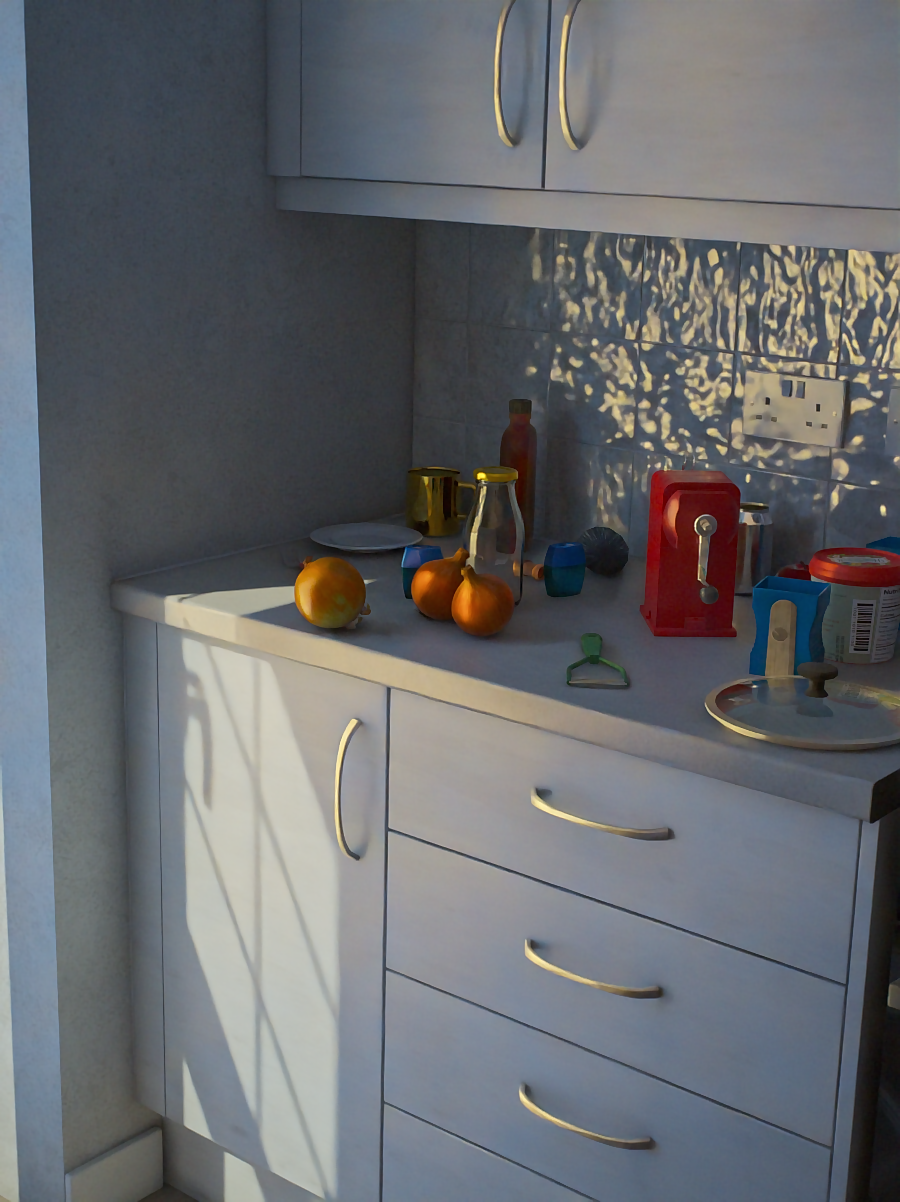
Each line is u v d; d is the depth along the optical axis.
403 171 2.279
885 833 1.733
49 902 2.380
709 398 2.420
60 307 2.207
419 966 2.145
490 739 2.009
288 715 2.209
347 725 2.148
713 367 2.407
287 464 2.566
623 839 1.917
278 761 2.236
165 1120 2.601
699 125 2.002
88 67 2.175
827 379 2.295
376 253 2.631
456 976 2.109
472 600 2.108
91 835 2.403
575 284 2.523
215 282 2.397
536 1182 2.089
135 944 2.489
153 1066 2.514
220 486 2.471
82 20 2.156
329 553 2.526
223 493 2.478
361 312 2.628
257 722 2.247
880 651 2.068
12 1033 2.492
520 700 1.945
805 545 2.369
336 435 2.634
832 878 1.762
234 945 2.354
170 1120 2.593
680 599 2.162
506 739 1.994
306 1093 2.317
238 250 2.418
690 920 1.880
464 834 2.060
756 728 1.809
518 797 1.999
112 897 2.453
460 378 2.684
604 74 2.067
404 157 2.274
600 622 2.214
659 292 2.439
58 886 2.374
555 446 2.596
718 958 1.866
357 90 2.303
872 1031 1.796
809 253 2.289
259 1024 2.351
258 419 2.505
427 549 2.280
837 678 2.014
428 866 2.105
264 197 2.438
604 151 2.086
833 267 2.271
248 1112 2.398
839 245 1.943
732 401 2.400
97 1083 2.494
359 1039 2.235
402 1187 2.234
